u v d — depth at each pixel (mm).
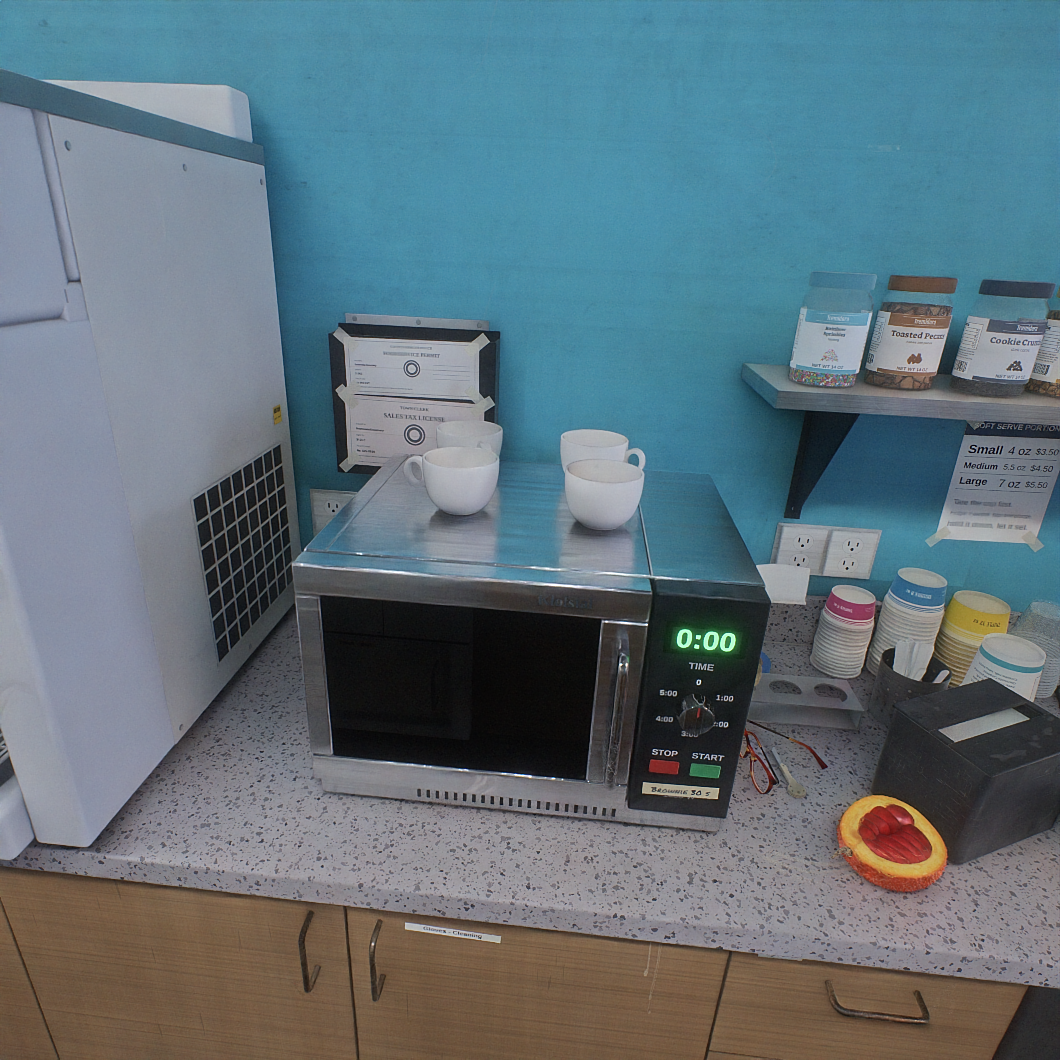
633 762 816
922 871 770
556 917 782
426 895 788
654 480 1060
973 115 984
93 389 734
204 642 999
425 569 746
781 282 1094
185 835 846
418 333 1175
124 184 757
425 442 1196
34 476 663
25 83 617
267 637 1264
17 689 698
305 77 1044
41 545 679
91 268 717
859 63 973
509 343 1171
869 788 970
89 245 712
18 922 917
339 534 825
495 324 1161
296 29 1021
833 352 938
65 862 824
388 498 940
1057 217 1023
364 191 1099
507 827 878
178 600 924
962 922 779
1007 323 908
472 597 743
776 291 1099
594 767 818
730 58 985
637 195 1064
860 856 790
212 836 846
